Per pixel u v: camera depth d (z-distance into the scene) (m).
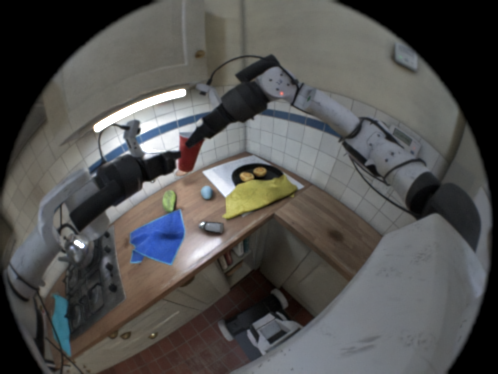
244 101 0.202
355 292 0.059
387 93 0.150
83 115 0.105
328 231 0.553
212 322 1.084
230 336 0.877
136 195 0.663
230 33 0.225
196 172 0.854
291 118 0.584
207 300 0.919
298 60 0.293
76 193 0.098
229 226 0.578
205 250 0.513
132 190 0.201
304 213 0.616
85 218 0.108
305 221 0.588
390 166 0.152
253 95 0.189
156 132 0.521
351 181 0.552
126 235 0.559
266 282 1.313
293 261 0.777
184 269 0.467
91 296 0.325
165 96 0.282
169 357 0.830
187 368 0.786
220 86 0.530
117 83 0.118
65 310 0.237
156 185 0.727
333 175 0.619
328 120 0.214
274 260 0.973
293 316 1.099
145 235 0.534
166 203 0.613
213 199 0.681
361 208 0.577
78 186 0.098
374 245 0.497
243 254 0.927
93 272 0.401
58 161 0.173
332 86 0.311
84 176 0.105
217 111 0.225
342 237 0.533
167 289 0.421
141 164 0.204
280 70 0.128
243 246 0.882
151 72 0.162
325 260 0.510
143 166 0.209
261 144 0.876
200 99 0.535
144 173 0.218
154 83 0.200
